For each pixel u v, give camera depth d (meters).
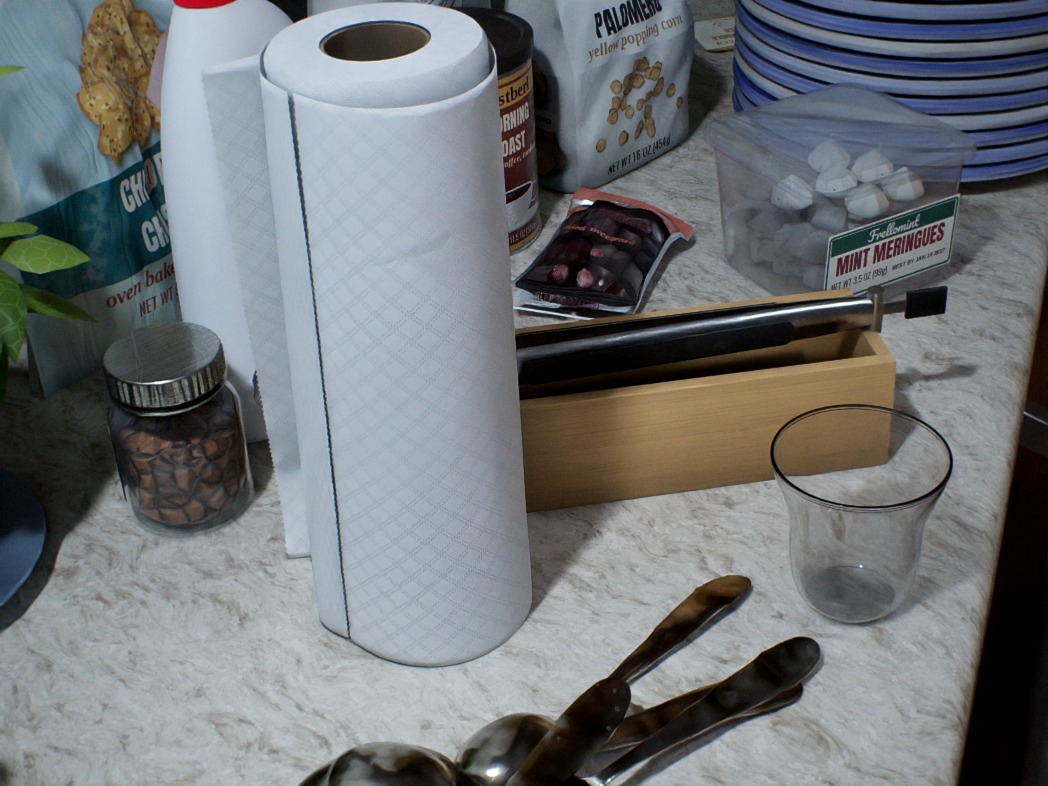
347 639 0.751
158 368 0.781
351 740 0.696
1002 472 0.836
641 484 0.824
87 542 0.822
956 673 0.712
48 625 0.770
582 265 0.976
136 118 0.949
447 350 0.641
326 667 0.735
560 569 0.785
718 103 1.242
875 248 0.943
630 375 0.870
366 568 0.709
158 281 0.976
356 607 0.728
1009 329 0.947
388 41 0.638
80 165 0.912
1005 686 1.328
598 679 0.720
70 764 0.692
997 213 1.068
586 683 0.718
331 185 0.603
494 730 0.669
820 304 0.818
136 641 0.757
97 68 0.924
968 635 0.733
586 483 0.819
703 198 1.109
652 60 1.115
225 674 0.735
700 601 0.749
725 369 0.877
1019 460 1.209
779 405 0.811
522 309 0.965
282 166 0.618
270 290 0.708
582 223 1.014
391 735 0.697
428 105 0.582
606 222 1.010
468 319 0.639
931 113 1.048
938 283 0.996
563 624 0.751
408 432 0.659
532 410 0.790
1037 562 1.252
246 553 0.808
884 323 0.960
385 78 0.585
